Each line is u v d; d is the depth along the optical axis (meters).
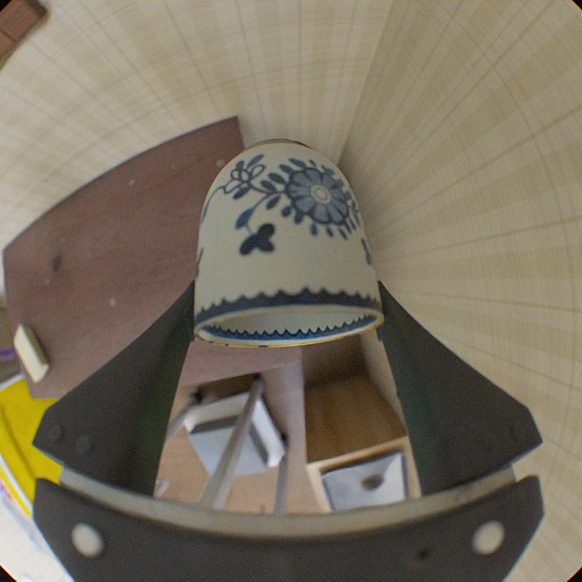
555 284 0.135
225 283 0.067
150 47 0.174
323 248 0.068
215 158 0.370
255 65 0.264
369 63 0.289
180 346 0.079
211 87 0.285
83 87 0.178
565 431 0.115
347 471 0.620
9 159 0.193
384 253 0.555
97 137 0.282
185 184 0.372
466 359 0.304
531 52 0.068
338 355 1.178
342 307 0.064
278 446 0.988
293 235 0.068
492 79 0.121
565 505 0.081
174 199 0.373
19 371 0.858
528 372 0.178
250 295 0.063
